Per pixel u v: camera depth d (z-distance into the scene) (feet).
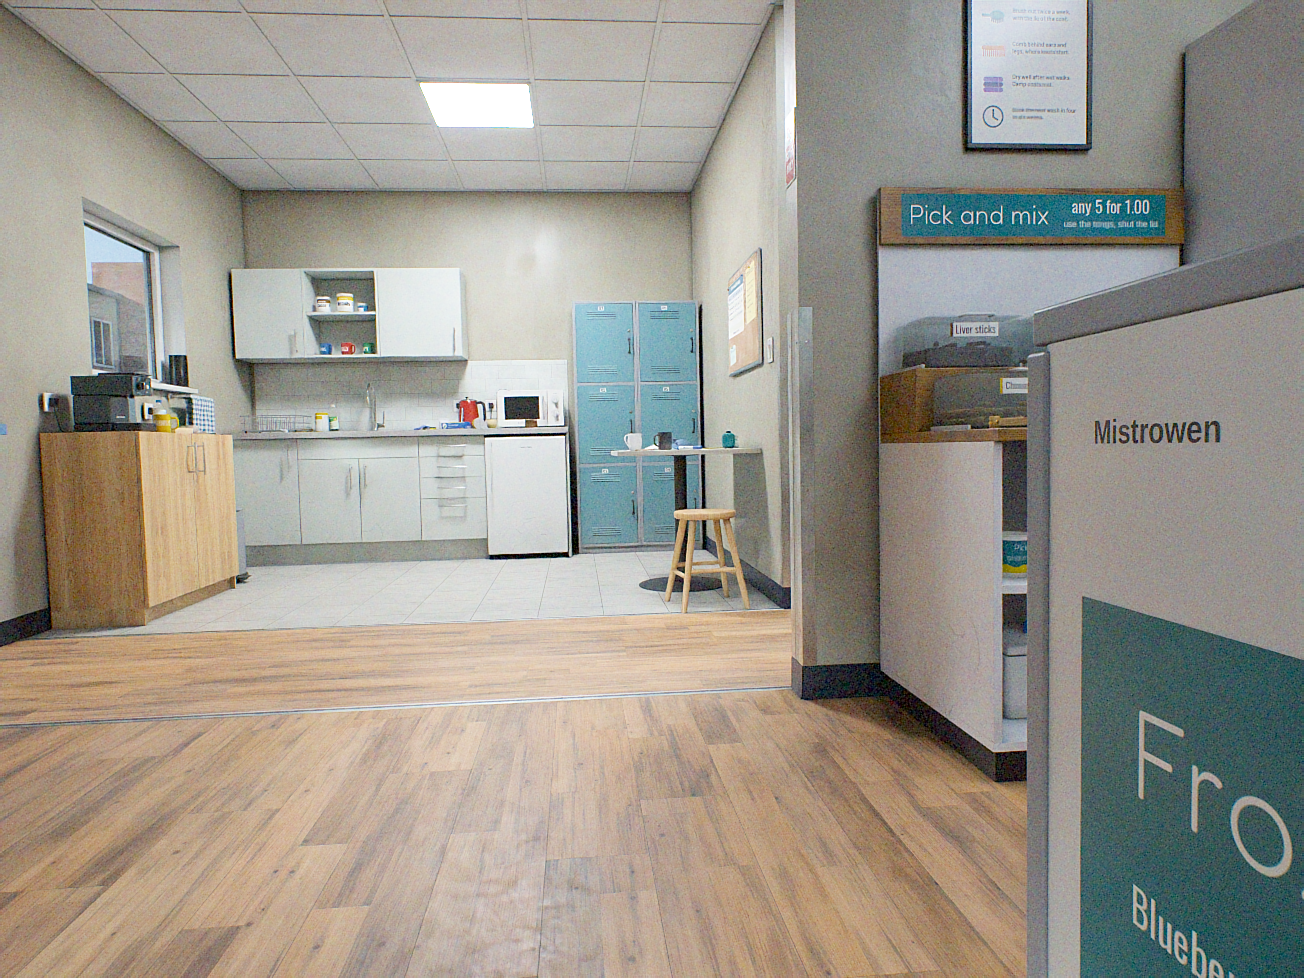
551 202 20.218
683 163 18.431
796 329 7.817
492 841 5.197
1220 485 1.545
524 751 6.736
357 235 19.850
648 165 18.557
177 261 16.421
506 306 20.251
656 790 5.912
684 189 20.350
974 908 4.332
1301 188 6.691
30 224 11.871
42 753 6.943
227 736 7.261
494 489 18.438
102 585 12.073
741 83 14.264
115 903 4.572
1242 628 1.503
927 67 7.735
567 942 4.115
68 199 12.789
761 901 4.445
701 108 15.489
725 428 16.681
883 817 5.406
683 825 5.357
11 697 8.613
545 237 20.249
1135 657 1.790
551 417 19.007
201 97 14.525
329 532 18.293
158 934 4.265
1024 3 7.745
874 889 4.538
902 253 7.719
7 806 5.892
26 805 5.901
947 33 7.736
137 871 4.921
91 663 9.975
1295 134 6.733
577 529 20.691
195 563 13.659
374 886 4.689
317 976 3.892
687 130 16.553
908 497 7.164
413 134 16.435
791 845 5.057
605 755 6.608
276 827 5.462
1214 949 1.587
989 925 4.178
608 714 7.623
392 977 3.872
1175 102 7.969
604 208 20.340
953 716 6.411
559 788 5.986
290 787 6.114
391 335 18.987
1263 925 1.470
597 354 19.040
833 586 7.914
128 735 7.346
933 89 7.751
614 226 20.385
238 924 4.340
